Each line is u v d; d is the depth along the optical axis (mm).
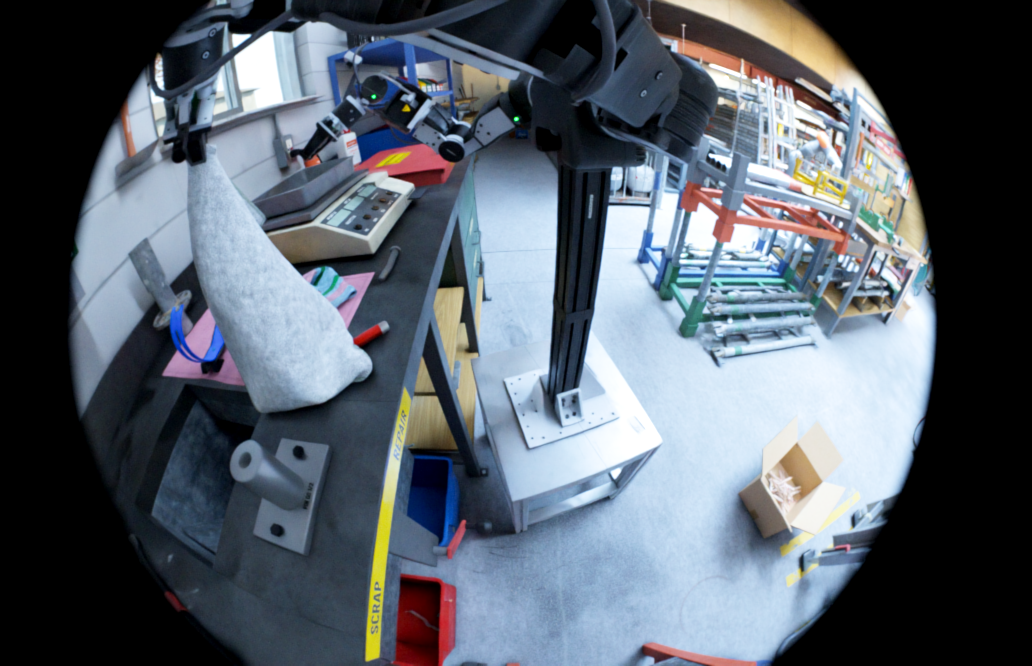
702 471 1002
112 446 208
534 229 2595
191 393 354
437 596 752
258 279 253
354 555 200
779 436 800
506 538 917
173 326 287
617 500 983
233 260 231
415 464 934
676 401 1273
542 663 553
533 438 722
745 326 1400
